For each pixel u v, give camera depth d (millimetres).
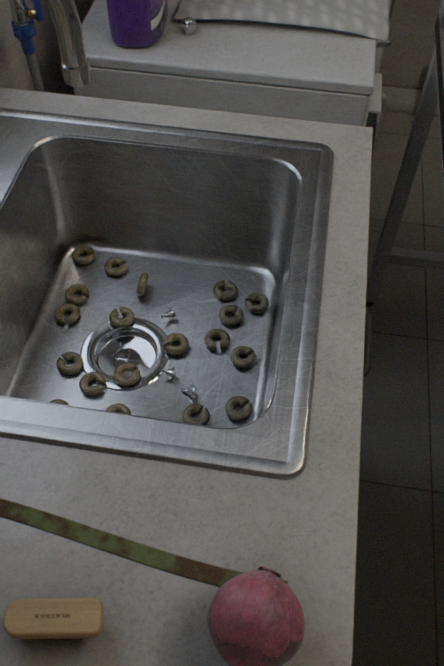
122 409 874
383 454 1627
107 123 922
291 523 592
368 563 1469
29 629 508
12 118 928
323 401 667
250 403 883
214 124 931
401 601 1422
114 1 1068
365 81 1085
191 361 935
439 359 1798
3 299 858
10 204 848
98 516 593
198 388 909
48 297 996
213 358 938
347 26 1158
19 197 872
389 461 1616
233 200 951
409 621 1399
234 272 1035
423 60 2290
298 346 704
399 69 2329
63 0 563
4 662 522
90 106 951
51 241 996
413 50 2267
